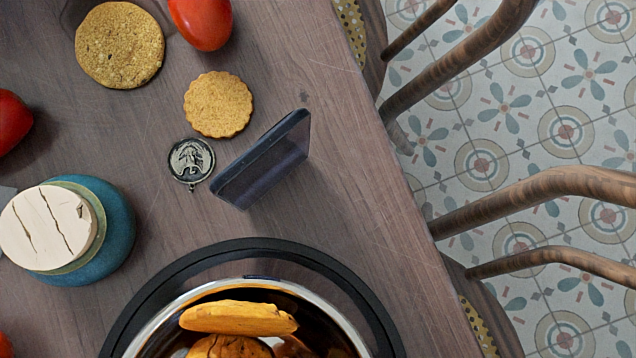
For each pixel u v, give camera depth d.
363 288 0.466
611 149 1.267
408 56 1.289
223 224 0.475
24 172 0.478
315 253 0.469
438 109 1.274
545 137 1.269
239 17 0.499
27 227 0.396
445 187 1.250
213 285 0.412
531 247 1.236
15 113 0.447
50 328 0.462
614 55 1.296
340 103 0.491
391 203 0.480
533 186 0.533
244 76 0.492
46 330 0.461
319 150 0.485
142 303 0.463
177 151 0.480
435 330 0.466
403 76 1.283
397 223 0.477
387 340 0.458
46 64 0.490
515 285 1.224
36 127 0.483
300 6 0.502
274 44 0.497
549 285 1.226
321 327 0.437
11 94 0.455
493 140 1.266
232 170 0.317
